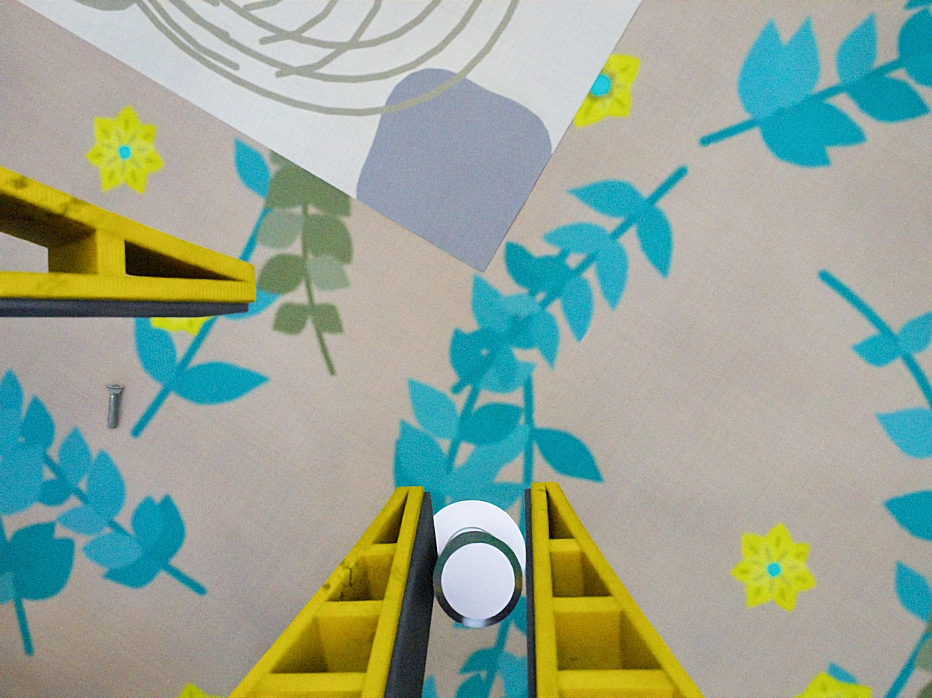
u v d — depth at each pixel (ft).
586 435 1.039
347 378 1.059
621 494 1.040
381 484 1.065
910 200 0.988
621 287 1.023
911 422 1.005
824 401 1.012
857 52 0.982
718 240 1.009
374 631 0.305
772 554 1.030
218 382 1.074
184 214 1.062
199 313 0.270
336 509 1.072
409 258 1.042
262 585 1.088
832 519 1.021
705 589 1.040
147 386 1.082
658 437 1.032
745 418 1.021
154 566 1.098
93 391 1.089
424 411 1.054
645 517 1.040
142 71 1.048
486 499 1.055
